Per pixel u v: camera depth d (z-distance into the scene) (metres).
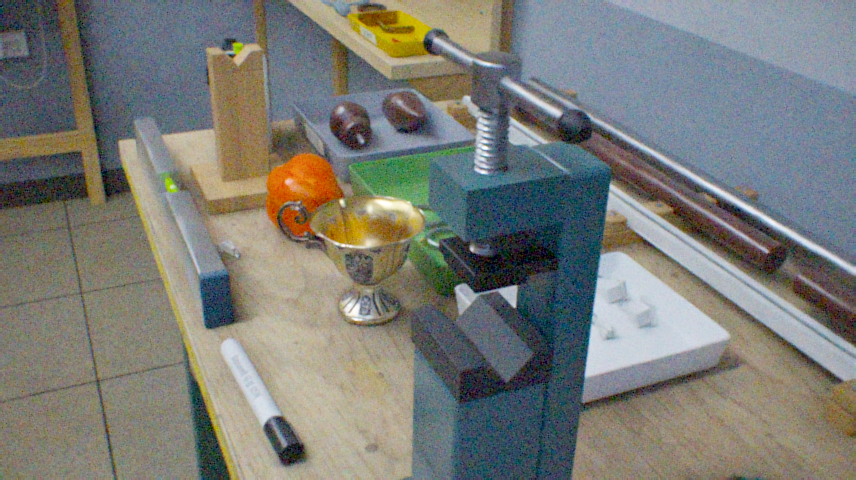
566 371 0.461
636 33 1.108
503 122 0.393
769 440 0.616
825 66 0.850
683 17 1.023
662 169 0.975
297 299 0.767
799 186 0.906
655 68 1.086
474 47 1.423
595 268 0.437
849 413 0.619
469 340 0.461
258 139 0.934
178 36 2.926
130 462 1.879
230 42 1.036
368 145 1.082
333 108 1.078
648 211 0.866
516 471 0.468
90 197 2.962
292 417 0.627
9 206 2.940
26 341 2.266
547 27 1.297
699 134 1.032
